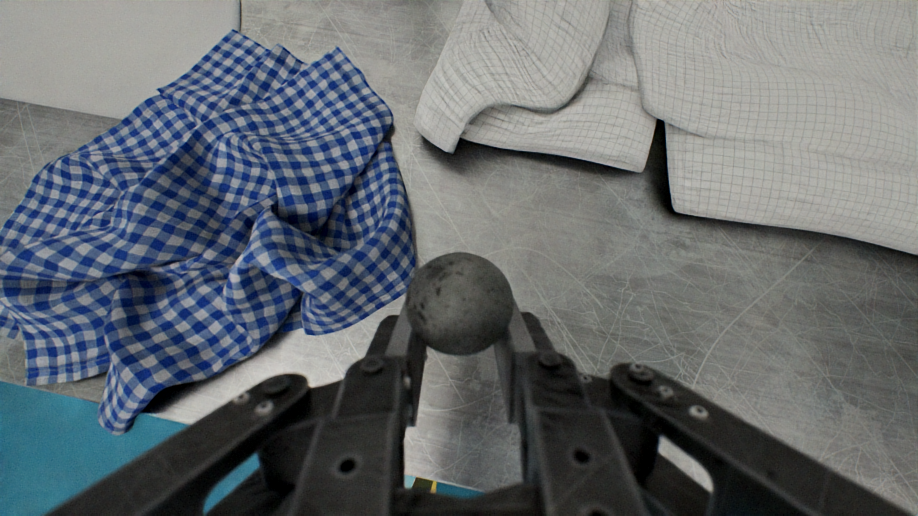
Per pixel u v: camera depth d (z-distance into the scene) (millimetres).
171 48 264
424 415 196
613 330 210
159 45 264
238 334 202
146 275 208
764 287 218
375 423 55
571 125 226
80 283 196
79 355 196
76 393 198
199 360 191
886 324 212
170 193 205
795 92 210
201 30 269
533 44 210
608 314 212
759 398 199
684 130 223
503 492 51
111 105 249
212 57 260
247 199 226
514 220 229
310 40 270
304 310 196
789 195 203
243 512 66
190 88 246
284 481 70
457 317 89
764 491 51
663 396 68
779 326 211
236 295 175
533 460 56
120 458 939
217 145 222
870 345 208
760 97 214
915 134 201
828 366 205
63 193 229
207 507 909
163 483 51
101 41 265
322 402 75
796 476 51
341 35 271
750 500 52
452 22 276
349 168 219
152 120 244
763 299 215
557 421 56
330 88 246
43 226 224
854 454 192
